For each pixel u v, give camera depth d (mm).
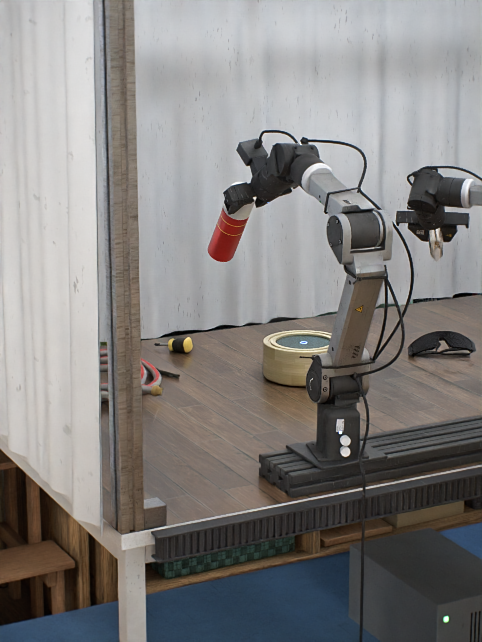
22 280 2631
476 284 3918
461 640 3195
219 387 3152
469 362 3323
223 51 3451
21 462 2862
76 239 2346
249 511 2509
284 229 3636
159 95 3404
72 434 2444
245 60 3485
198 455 2759
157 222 3461
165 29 3373
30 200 2525
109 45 2212
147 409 3013
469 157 3834
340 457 2596
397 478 2646
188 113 3440
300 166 2604
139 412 2373
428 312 3736
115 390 2356
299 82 3543
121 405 2356
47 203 2463
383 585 3332
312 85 3565
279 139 3575
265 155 2781
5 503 4065
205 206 3508
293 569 3742
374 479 2627
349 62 3588
